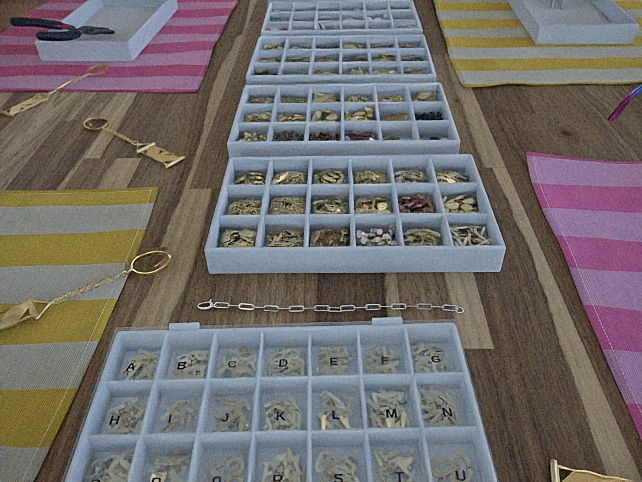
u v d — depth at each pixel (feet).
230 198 1.516
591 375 1.081
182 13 2.827
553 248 1.371
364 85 1.954
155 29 2.590
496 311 1.215
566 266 1.320
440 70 2.211
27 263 1.371
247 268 1.316
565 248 1.353
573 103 1.964
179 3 2.958
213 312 1.234
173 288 1.296
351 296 1.261
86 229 1.470
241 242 1.357
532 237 1.405
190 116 1.961
